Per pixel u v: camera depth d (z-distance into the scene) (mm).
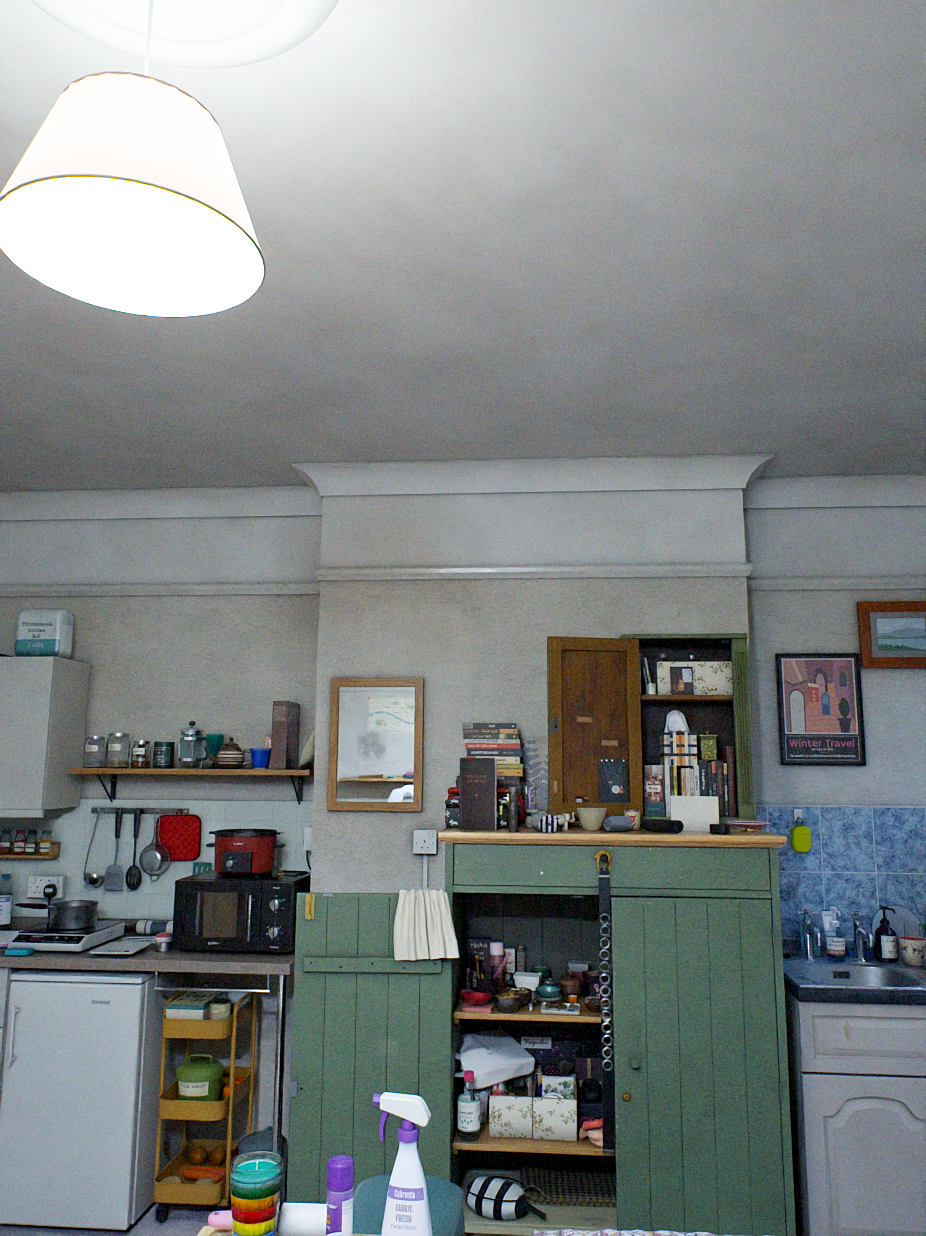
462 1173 3215
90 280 1365
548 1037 3290
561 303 2395
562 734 3246
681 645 3520
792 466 3672
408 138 1770
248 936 3330
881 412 3110
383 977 2910
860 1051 2973
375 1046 2878
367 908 2945
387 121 1723
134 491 4033
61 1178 3172
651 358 2713
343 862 3513
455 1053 3021
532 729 3533
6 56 1572
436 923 2915
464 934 3395
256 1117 3668
